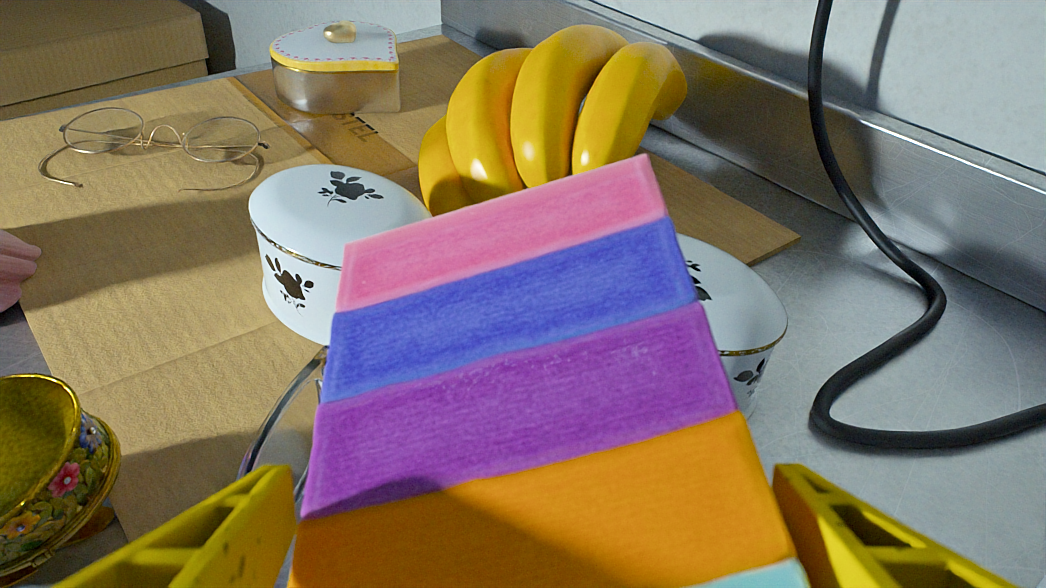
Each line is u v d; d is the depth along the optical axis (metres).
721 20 0.505
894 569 0.087
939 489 0.311
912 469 0.318
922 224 0.435
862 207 0.438
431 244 0.160
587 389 0.120
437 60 0.618
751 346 0.299
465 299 0.144
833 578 0.092
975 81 0.407
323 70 0.512
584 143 0.374
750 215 0.459
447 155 0.424
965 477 0.316
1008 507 0.306
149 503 0.281
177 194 0.443
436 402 0.127
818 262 0.431
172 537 0.094
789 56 0.479
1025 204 0.392
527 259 0.147
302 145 0.497
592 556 0.100
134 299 0.369
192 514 0.099
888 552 0.088
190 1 1.171
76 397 0.254
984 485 0.314
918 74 0.427
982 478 0.316
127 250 0.399
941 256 0.434
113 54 0.980
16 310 0.365
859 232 0.458
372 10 0.809
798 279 0.418
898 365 0.367
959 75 0.412
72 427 0.247
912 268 0.418
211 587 0.086
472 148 0.391
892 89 0.440
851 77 0.455
